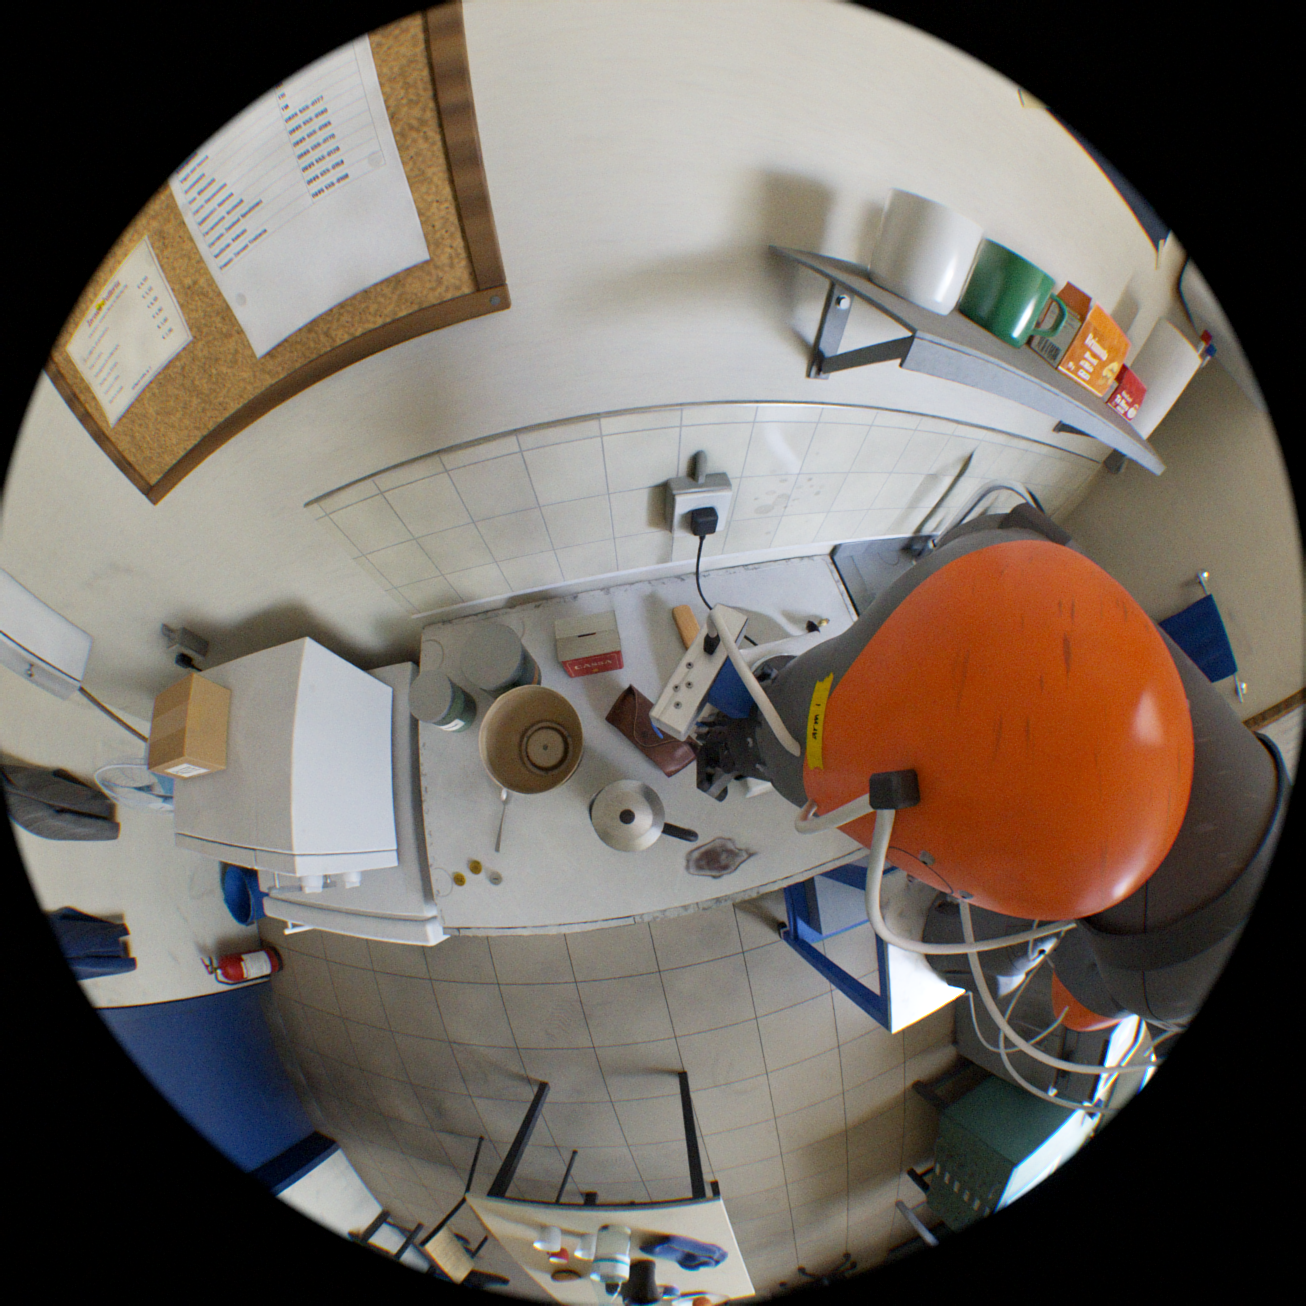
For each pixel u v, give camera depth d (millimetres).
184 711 290
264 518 350
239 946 779
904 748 86
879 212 173
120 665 387
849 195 163
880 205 165
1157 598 439
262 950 850
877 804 82
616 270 245
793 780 164
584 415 393
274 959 872
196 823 296
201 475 238
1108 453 459
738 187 172
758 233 216
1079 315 123
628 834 418
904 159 106
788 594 735
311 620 587
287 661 422
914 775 79
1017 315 151
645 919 502
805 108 85
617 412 394
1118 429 170
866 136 96
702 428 433
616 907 508
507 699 553
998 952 312
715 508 523
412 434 350
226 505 297
